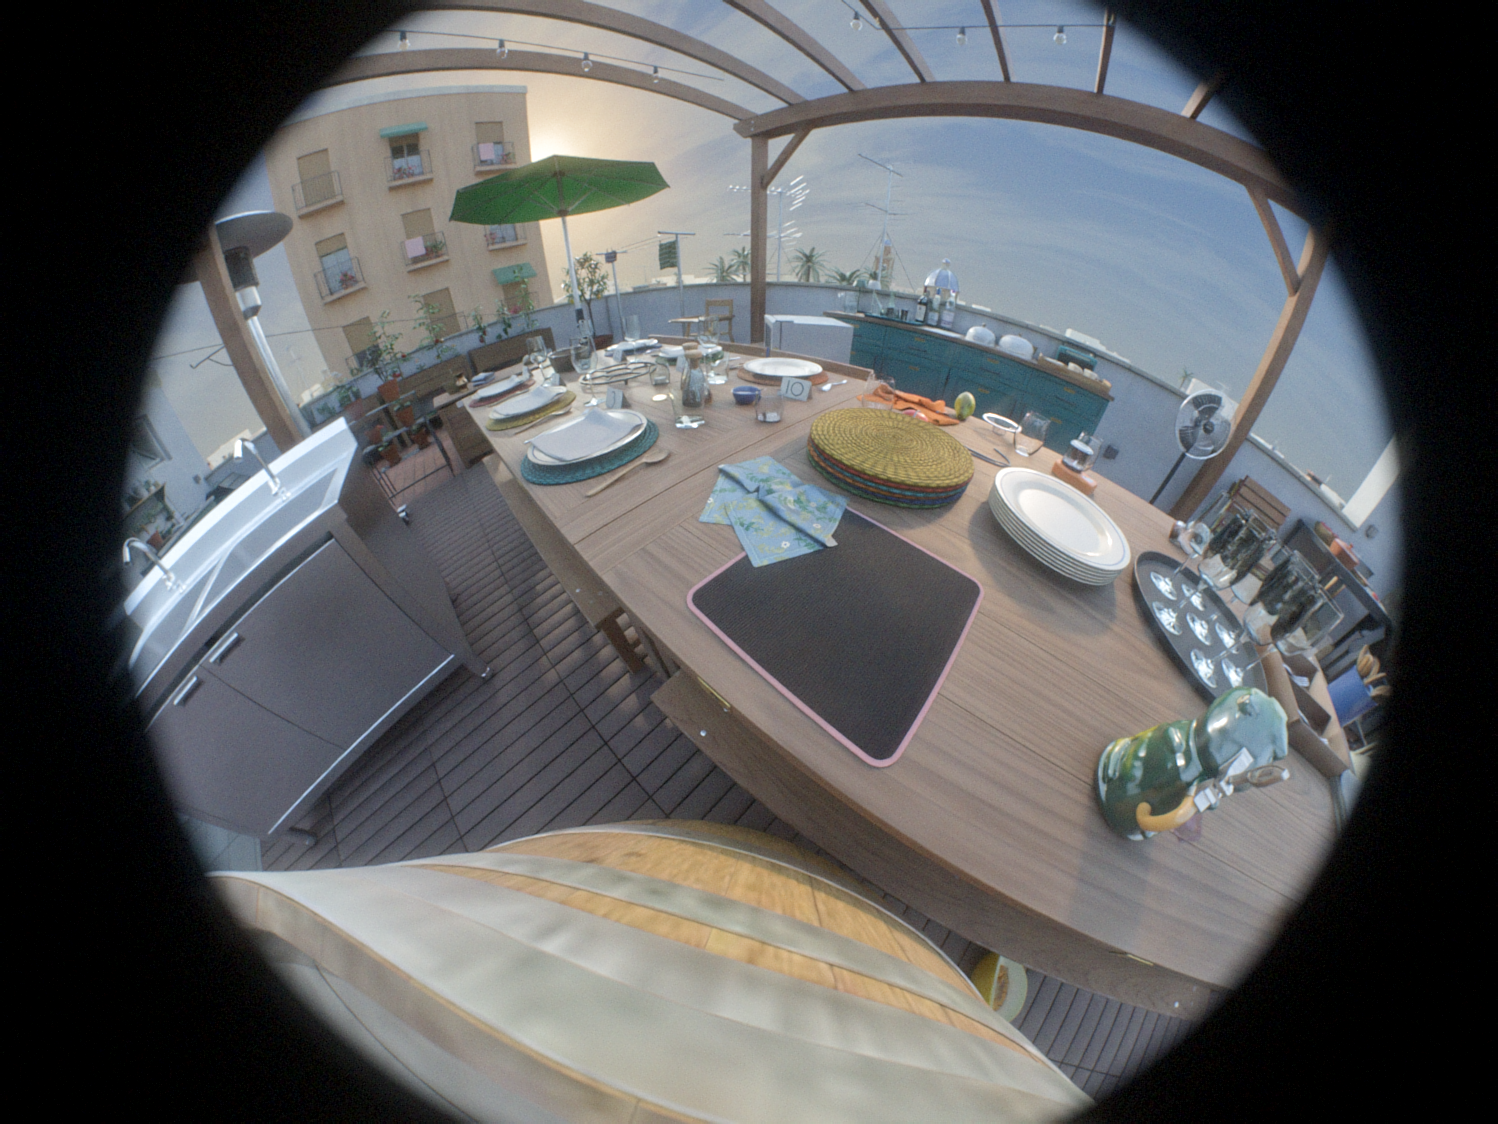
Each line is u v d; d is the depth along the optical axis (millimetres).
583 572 775
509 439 705
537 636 1115
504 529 1579
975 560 407
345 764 477
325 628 427
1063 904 122
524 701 923
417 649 683
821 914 144
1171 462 1262
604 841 203
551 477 535
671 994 51
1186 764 111
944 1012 58
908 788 217
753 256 2344
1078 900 120
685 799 785
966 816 194
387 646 595
